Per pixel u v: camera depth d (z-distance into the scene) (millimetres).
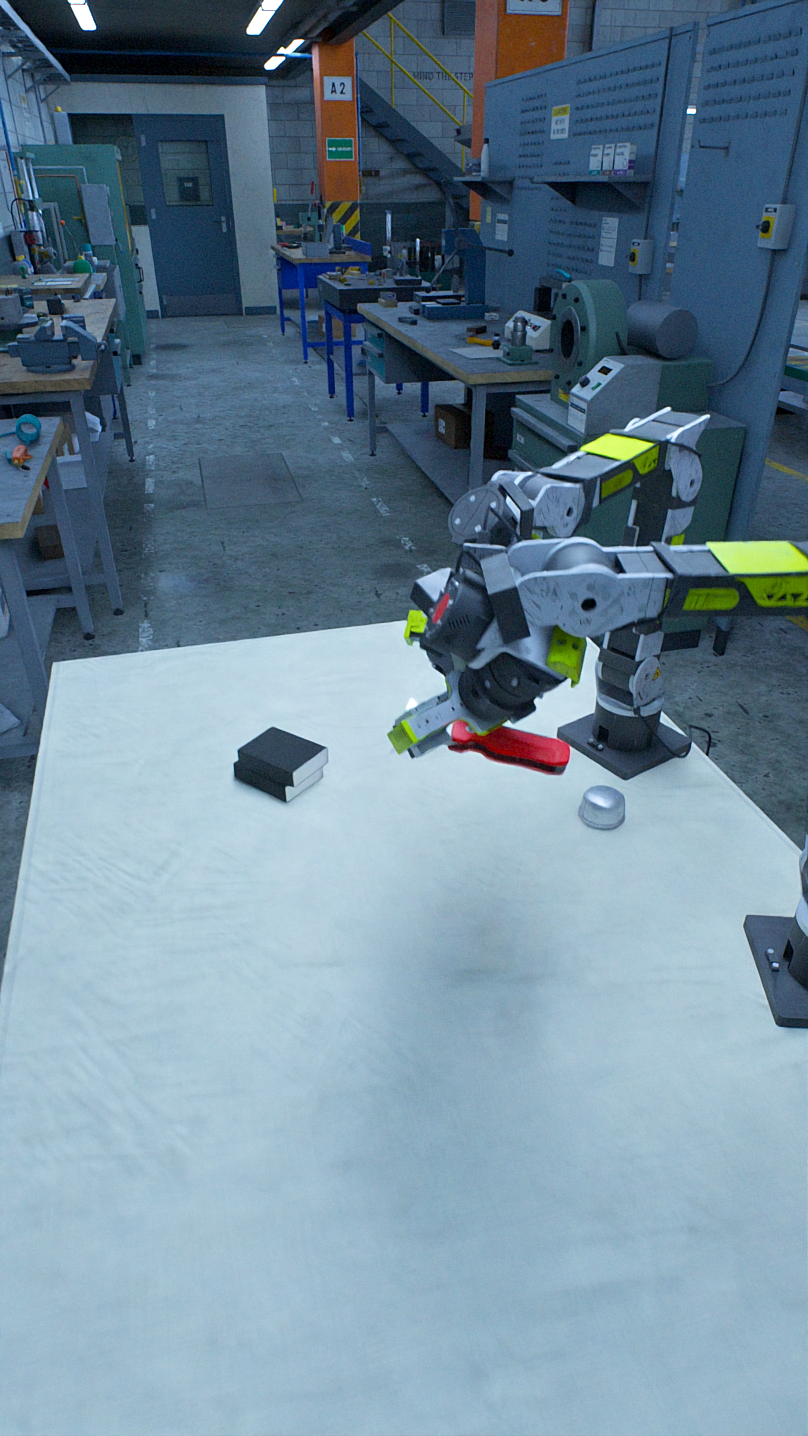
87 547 3621
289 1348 629
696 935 969
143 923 989
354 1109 790
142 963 938
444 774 1233
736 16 2617
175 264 10623
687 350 2870
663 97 3014
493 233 4793
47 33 9459
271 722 1353
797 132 2410
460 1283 665
